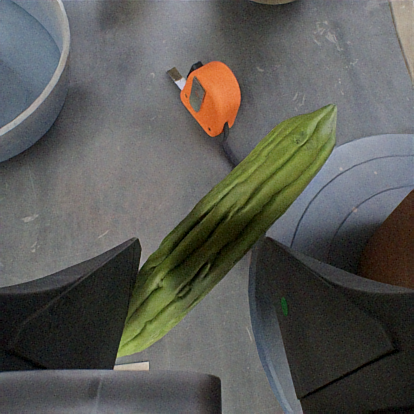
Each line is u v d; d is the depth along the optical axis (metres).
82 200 0.280
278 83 0.346
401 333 0.052
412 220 0.115
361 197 0.192
